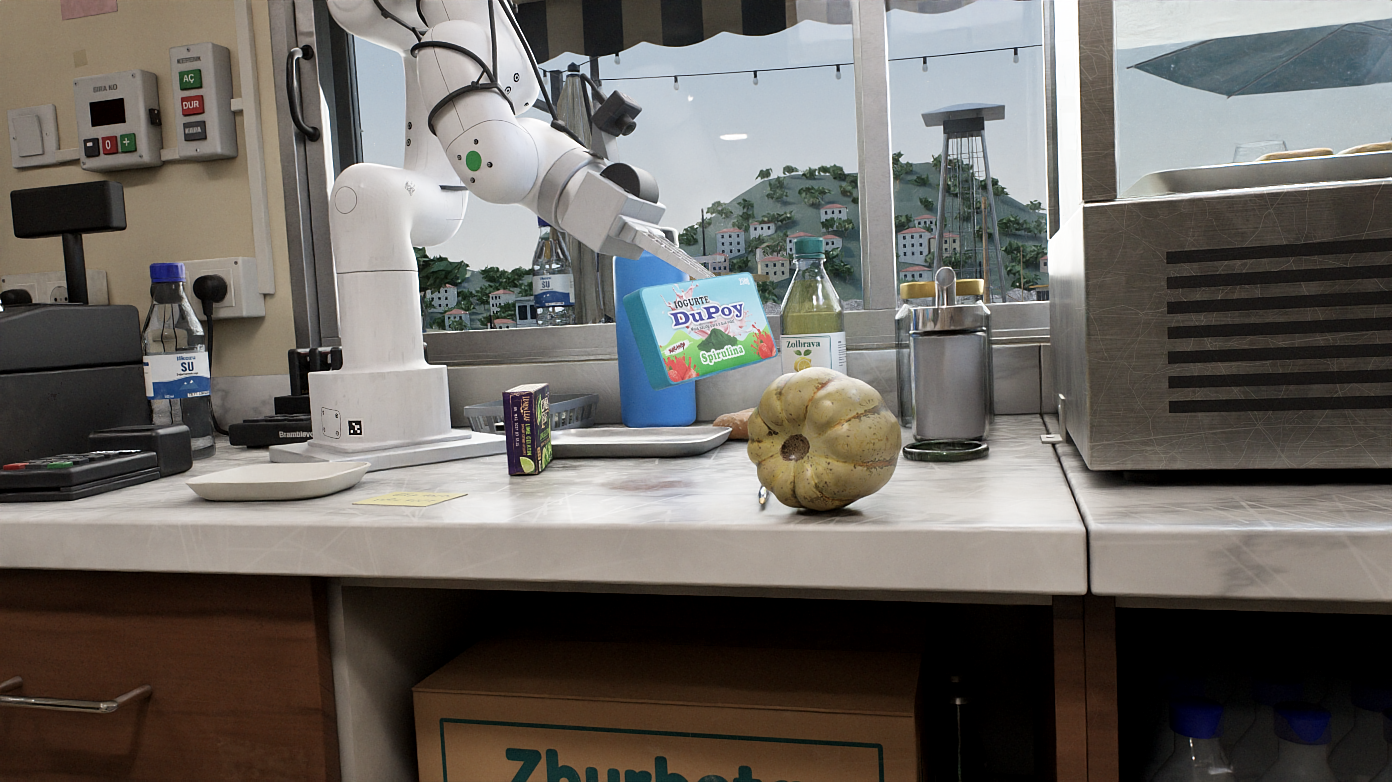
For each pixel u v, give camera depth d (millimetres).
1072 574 577
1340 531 538
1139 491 667
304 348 1309
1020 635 1176
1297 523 555
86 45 1478
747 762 740
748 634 893
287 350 1429
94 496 890
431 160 1115
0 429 1091
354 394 996
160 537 753
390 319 1016
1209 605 600
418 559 694
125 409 1248
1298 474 698
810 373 643
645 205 926
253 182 1406
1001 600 633
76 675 820
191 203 1452
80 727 823
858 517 631
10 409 1103
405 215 1028
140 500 853
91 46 1476
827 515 643
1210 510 599
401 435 1004
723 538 632
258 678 770
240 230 1433
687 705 750
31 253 1540
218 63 1388
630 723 762
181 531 747
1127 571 568
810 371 646
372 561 704
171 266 1103
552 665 841
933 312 924
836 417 618
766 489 726
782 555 623
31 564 790
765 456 652
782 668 805
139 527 758
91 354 1221
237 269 1389
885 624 903
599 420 1289
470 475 898
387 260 1012
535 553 669
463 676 826
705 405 1249
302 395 1289
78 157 1486
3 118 1532
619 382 1197
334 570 713
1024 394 1145
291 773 770
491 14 929
